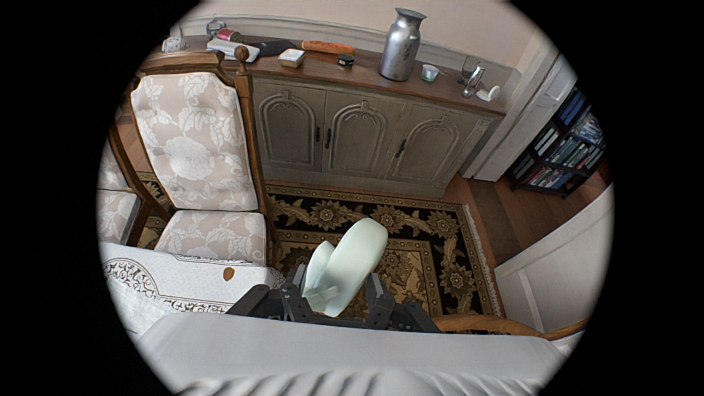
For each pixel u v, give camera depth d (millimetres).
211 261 469
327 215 1486
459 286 1343
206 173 673
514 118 1459
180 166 646
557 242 1013
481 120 1205
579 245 905
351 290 204
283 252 1291
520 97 1329
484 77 1445
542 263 1106
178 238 747
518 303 1206
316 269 221
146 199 879
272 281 487
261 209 873
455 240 1538
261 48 1105
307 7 1136
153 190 1369
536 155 1708
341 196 1599
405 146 1370
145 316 378
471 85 1082
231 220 824
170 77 497
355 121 1237
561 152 1636
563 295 951
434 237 1525
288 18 1158
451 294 1305
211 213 833
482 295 1330
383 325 126
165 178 663
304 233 1383
